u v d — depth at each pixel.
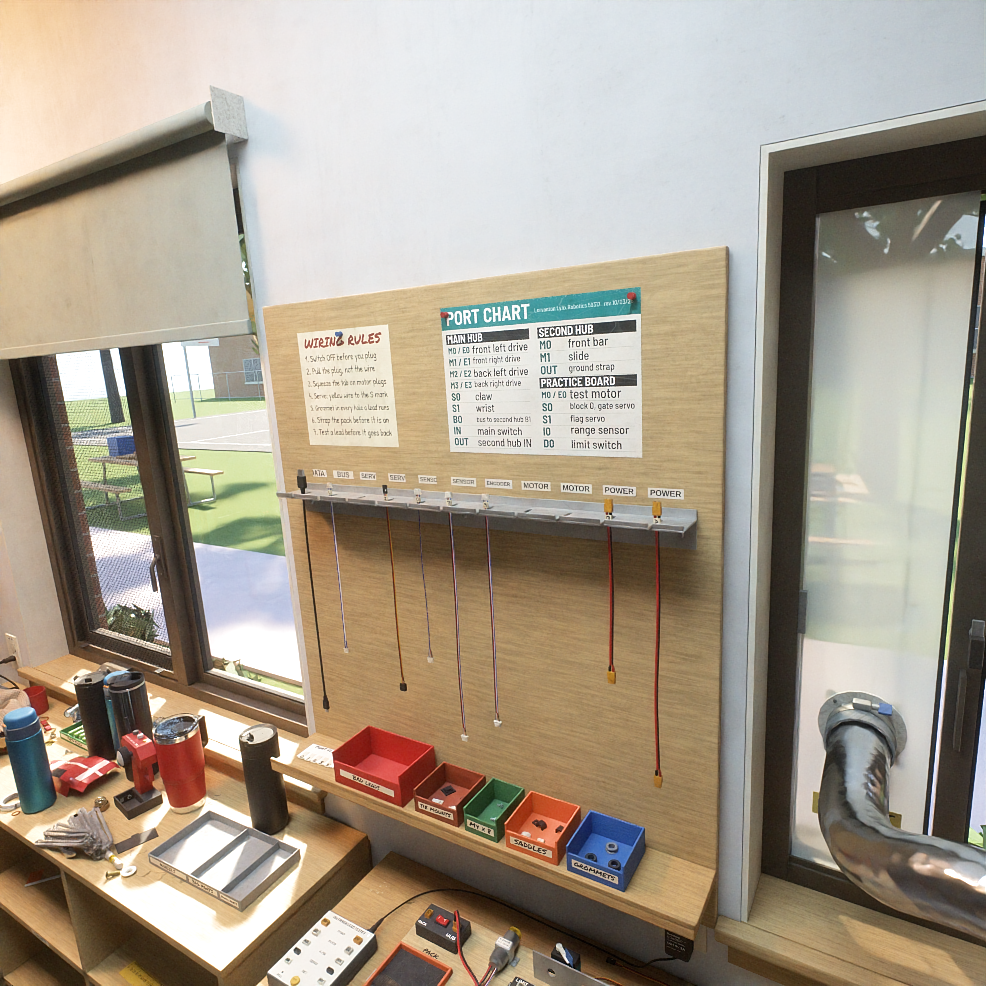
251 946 1.086
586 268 0.836
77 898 1.331
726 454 0.809
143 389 1.618
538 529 0.951
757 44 0.703
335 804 1.368
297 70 1.026
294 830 1.342
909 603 0.850
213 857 1.261
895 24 0.641
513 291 0.896
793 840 0.998
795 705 0.943
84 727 1.599
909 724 0.880
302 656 1.323
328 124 1.017
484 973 1.012
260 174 1.111
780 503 0.888
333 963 1.027
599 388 0.860
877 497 0.843
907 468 0.820
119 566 1.845
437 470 1.028
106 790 1.509
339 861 1.253
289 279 1.127
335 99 1.000
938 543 0.819
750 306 0.760
